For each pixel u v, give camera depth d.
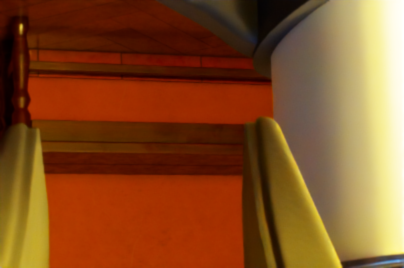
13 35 3.700
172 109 3.977
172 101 3.983
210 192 3.951
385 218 0.193
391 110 0.195
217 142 3.622
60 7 3.443
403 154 0.192
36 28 3.638
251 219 0.099
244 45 0.233
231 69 3.834
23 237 0.091
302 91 0.214
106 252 3.792
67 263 3.743
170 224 3.881
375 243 0.193
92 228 3.795
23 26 3.496
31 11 3.467
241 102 4.063
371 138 0.197
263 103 4.088
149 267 3.825
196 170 3.826
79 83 3.895
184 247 3.878
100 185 3.837
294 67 0.218
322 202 0.205
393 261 0.190
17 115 3.430
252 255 0.099
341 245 0.200
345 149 0.201
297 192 0.095
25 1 3.373
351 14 0.204
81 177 3.823
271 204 0.094
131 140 3.536
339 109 0.204
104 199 3.830
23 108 3.444
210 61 4.049
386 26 0.198
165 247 3.857
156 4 3.458
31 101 3.829
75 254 3.758
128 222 3.838
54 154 3.439
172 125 3.589
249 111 4.064
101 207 3.821
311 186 0.209
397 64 0.196
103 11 3.500
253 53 0.234
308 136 0.211
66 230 3.767
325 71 0.208
